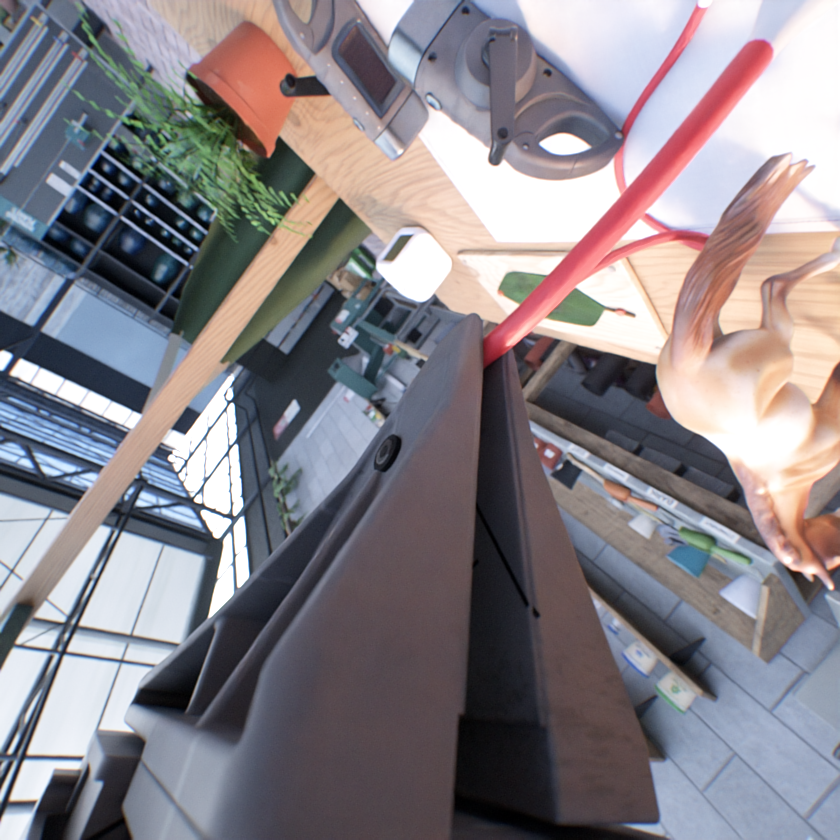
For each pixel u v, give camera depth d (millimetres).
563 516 2547
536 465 71
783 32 59
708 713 1660
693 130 61
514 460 68
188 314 801
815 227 219
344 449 5083
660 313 385
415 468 53
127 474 753
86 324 11253
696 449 2197
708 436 225
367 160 518
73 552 764
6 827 3524
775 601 1328
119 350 11794
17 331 10711
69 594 4909
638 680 1873
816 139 185
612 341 485
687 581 1897
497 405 77
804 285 256
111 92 4210
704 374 200
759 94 184
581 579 63
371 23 304
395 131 331
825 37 155
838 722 1411
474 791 52
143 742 80
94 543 5470
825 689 1467
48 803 75
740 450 227
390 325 5509
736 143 208
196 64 410
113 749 66
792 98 178
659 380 227
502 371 80
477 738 54
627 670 1921
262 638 54
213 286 797
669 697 1634
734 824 1471
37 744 3958
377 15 294
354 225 835
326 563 63
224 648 82
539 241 414
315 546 87
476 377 72
